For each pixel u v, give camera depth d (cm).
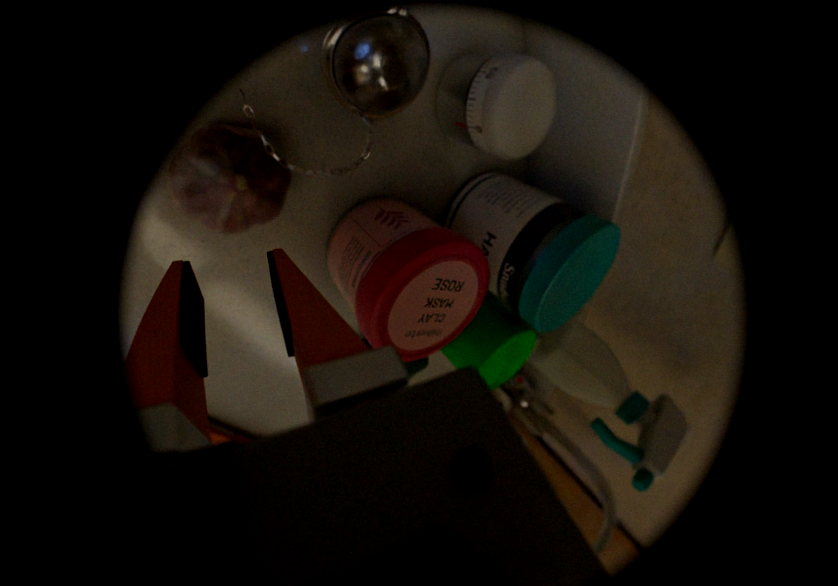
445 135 19.7
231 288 17.6
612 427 44.0
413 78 12.0
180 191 10.5
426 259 14.6
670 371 27.1
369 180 18.7
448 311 18.8
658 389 30.1
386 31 10.1
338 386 5.9
